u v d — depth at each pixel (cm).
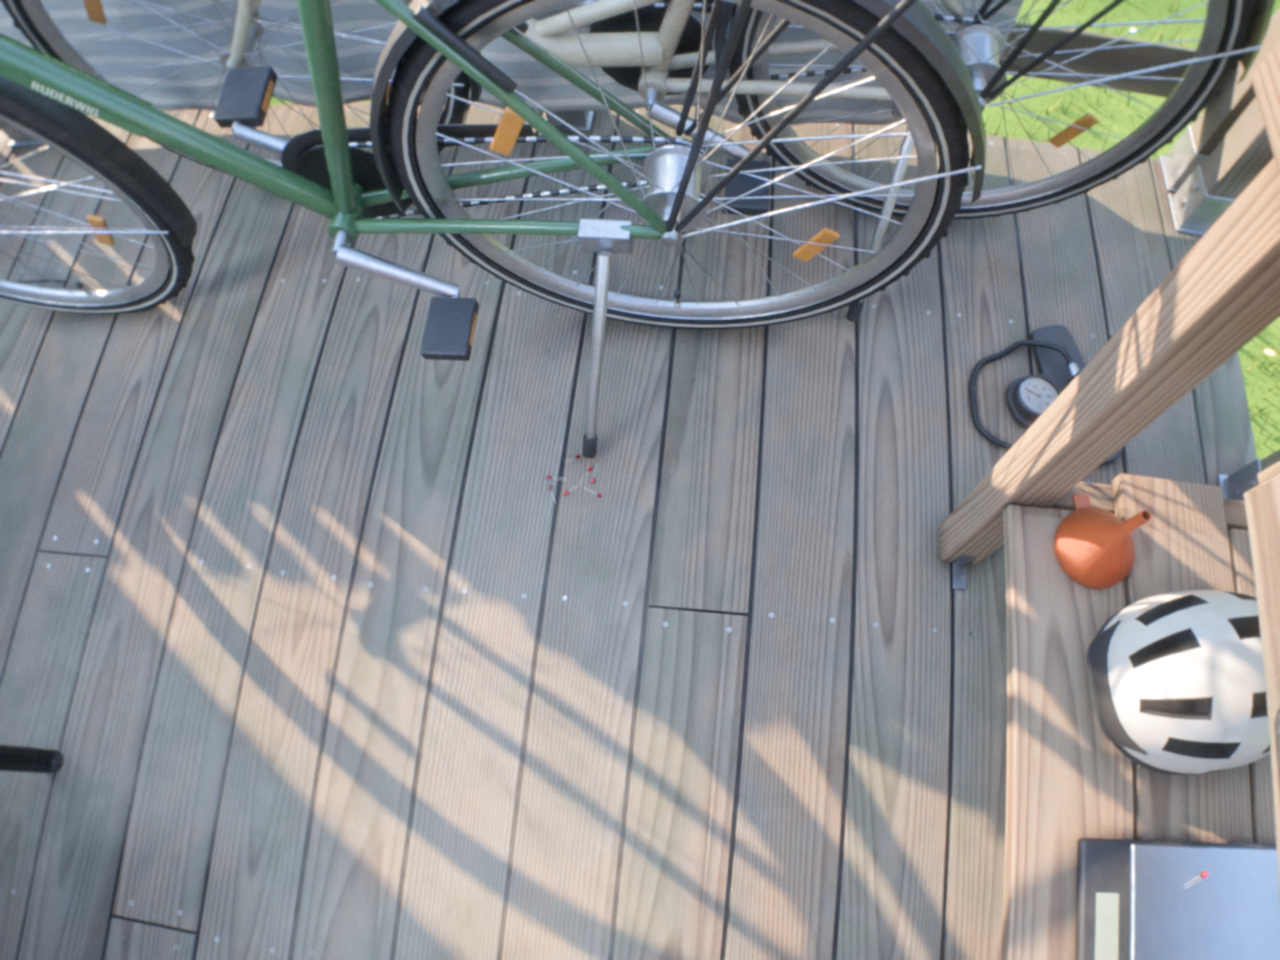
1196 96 92.1
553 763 106.5
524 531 115.6
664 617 111.6
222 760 107.3
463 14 63.4
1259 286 47.1
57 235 135.3
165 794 106.0
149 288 119.8
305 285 129.2
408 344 125.0
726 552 113.9
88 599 114.5
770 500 116.0
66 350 127.6
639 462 118.1
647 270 127.7
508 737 107.5
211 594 114.2
